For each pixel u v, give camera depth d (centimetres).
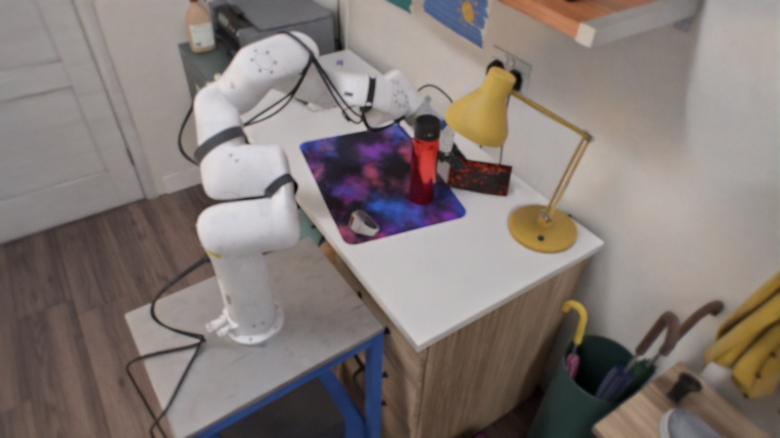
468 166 141.0
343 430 143.3
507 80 97.6
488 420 168.2
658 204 119.0
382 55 195.9
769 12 87.8
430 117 124.9
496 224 134.1
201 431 95.7
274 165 94.1
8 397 175.1
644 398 120.5
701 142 105.5
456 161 139.0
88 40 198.4
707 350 111.7
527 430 172.6
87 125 217.8
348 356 111.1
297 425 138.0
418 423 135.3
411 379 122.3
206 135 94.7
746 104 95.9
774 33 88.2
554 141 138.8
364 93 115.6
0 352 187.5
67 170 224.1
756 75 92.8
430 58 171.6
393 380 133.5
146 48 211.5
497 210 138.2
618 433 114.1
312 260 126.1
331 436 141.1
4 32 184.0
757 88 93.4
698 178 108.7
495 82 98.1
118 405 174.3
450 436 156.1
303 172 147.5
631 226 127.5
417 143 125.9
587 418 135.3
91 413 172.0
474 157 155.5
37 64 195.2
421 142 124.9
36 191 222.0
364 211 135.5
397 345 122.1
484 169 140.7
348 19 207.8
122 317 200.4
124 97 216.7
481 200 141.0
